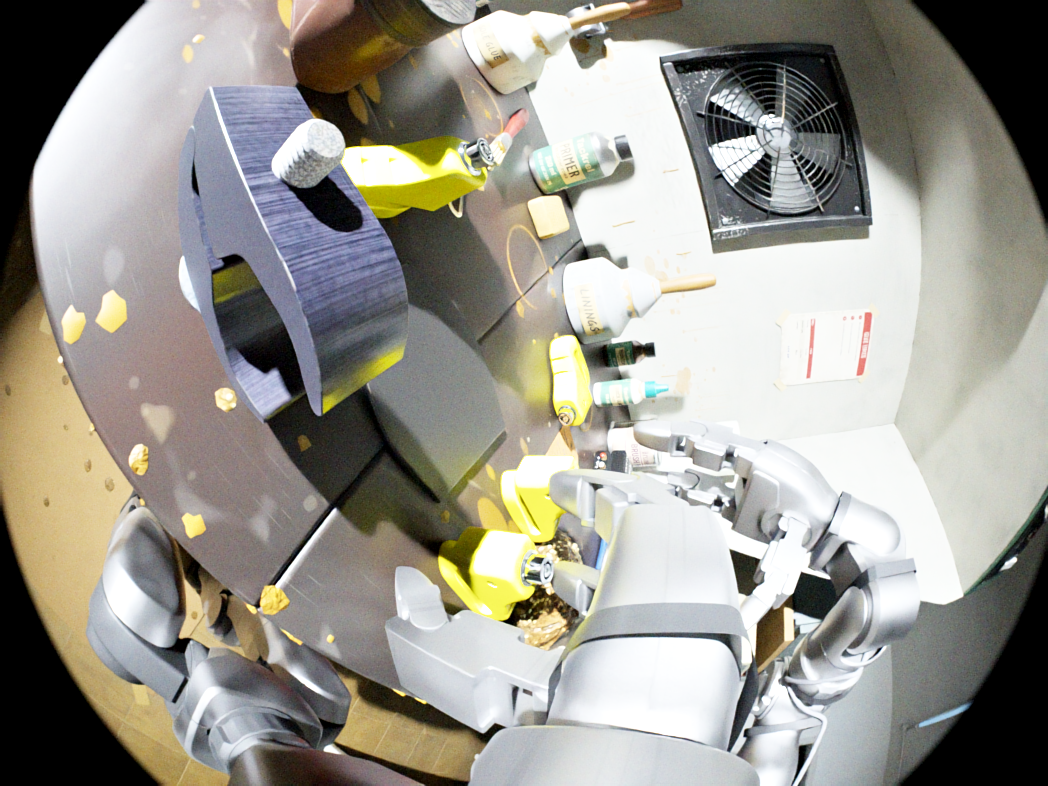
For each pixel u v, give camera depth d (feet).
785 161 1.161
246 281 0.245
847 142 0.889
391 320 0.238
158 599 0.392
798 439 1.933
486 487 0.779
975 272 0.512
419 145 0.442
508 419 0.902
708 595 0.183
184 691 0.288
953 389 0.825
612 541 0.290
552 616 0.775
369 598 0.446
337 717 0.708
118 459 0.165
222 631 1.013
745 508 0.694
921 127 0.498
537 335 1.118
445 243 0.729
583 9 0.920
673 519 0.286
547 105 1.388
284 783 0.165
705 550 0.227
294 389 0.305
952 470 0.799
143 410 0.203
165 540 0.639
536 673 0.205
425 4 0.250
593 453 1.523
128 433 0.182
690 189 1.422
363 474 0.493
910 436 1.298
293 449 0.387
